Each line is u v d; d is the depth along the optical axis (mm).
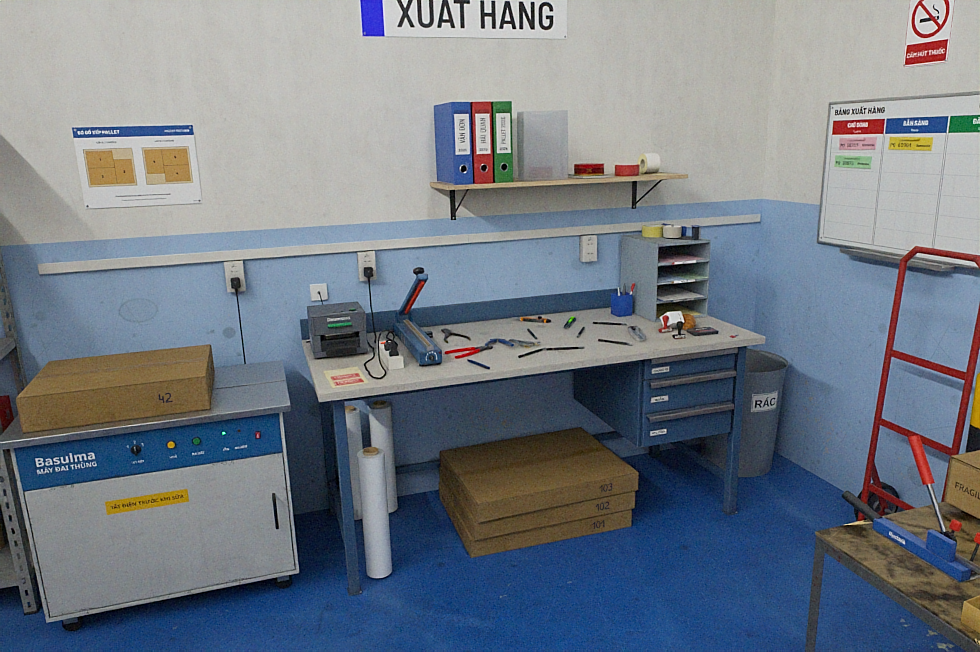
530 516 2956
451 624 2536
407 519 3247
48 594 2448
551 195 3347
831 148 3223
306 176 2991
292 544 2883
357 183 3062
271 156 2931
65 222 2757
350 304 2974
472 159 2921
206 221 2912
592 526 3071
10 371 2816
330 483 3236
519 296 3415
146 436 2428
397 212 3143
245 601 2695
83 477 2396
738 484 3481
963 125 2622
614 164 3410
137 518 2482
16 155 2657
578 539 3047
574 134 3313
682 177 3200
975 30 2557
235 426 2514
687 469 3652
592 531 3077
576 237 3436
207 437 2492
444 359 2793
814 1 3245
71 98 2669
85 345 2878
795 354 3601
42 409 2337
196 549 2572
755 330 3875
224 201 2915
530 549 2983
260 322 3070
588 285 3515
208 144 2849
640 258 3314
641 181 3474
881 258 2943
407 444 3412
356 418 3129
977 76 2567
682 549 2952
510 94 3178
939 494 2896
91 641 2499
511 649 2403
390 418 3198
